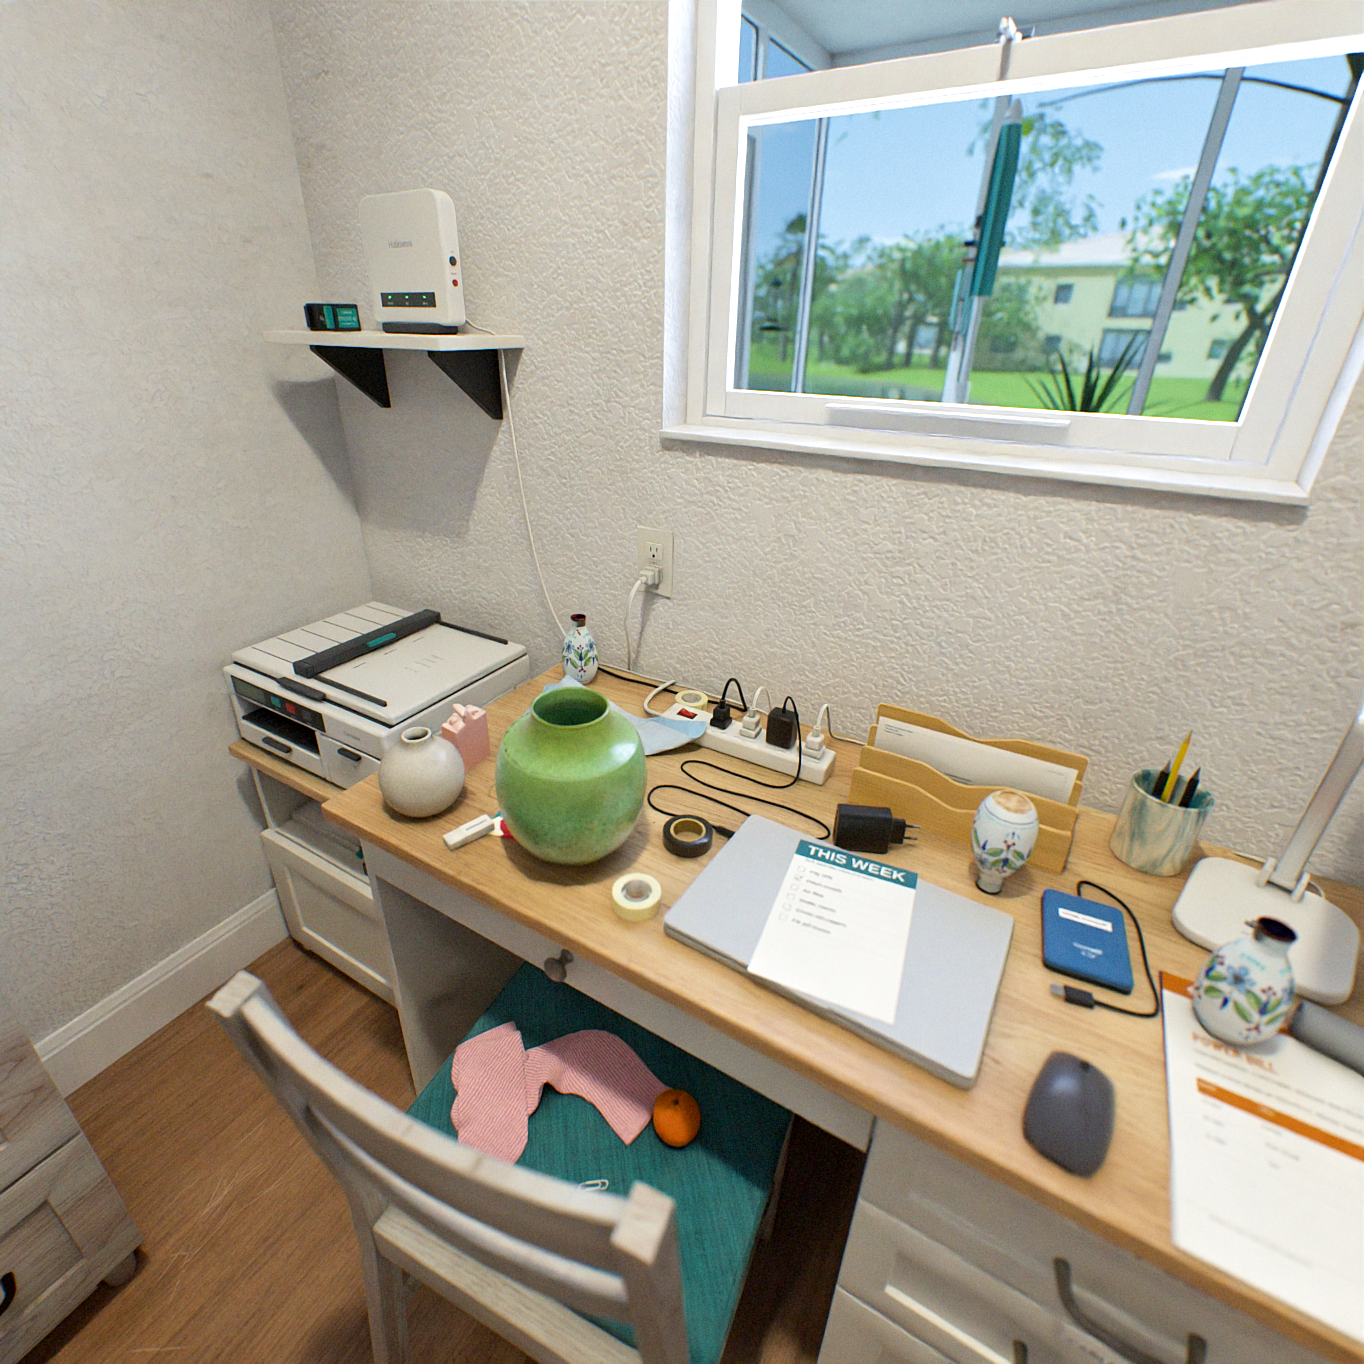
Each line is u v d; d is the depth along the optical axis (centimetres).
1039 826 83.8
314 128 125.2
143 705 130.3
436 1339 102.9
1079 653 91.9
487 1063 92.2
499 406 125.9
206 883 149.4
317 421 145.8
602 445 118.5
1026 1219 60.2
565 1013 101.1
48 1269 94.9
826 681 113.0
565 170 103.9
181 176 115.8
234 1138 127.6
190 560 131.2
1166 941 76.0
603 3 92.7
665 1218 44.2
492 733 112.0
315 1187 120.6
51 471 110.5
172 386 121.9
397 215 109.7
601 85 96.7
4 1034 83.0
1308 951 72.8
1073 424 89.9
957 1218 64.4
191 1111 131.8
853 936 73.6
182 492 127.3
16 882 119.8
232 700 135.4
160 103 111.1
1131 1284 56.9
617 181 100.5
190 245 119.2
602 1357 71.0
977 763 91.2
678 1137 83.2
